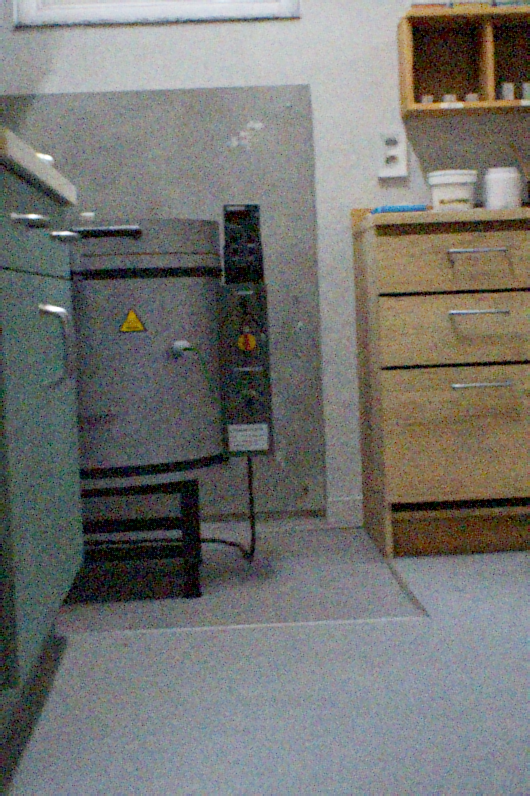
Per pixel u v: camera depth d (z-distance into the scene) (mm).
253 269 3437
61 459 2603
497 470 3625
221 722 2290
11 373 2004
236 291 3359
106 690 2511
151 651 2781
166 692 2482
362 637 2825
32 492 2175
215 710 2359
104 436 3163
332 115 4120
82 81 4089
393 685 2467
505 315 3601
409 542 3690
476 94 3994
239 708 2365
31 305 2262
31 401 2210
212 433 3330
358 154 4129
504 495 3630
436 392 3607
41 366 2360
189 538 3262
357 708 2337
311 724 2259
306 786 1972
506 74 4124
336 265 4148
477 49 4097
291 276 4113
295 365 4130
